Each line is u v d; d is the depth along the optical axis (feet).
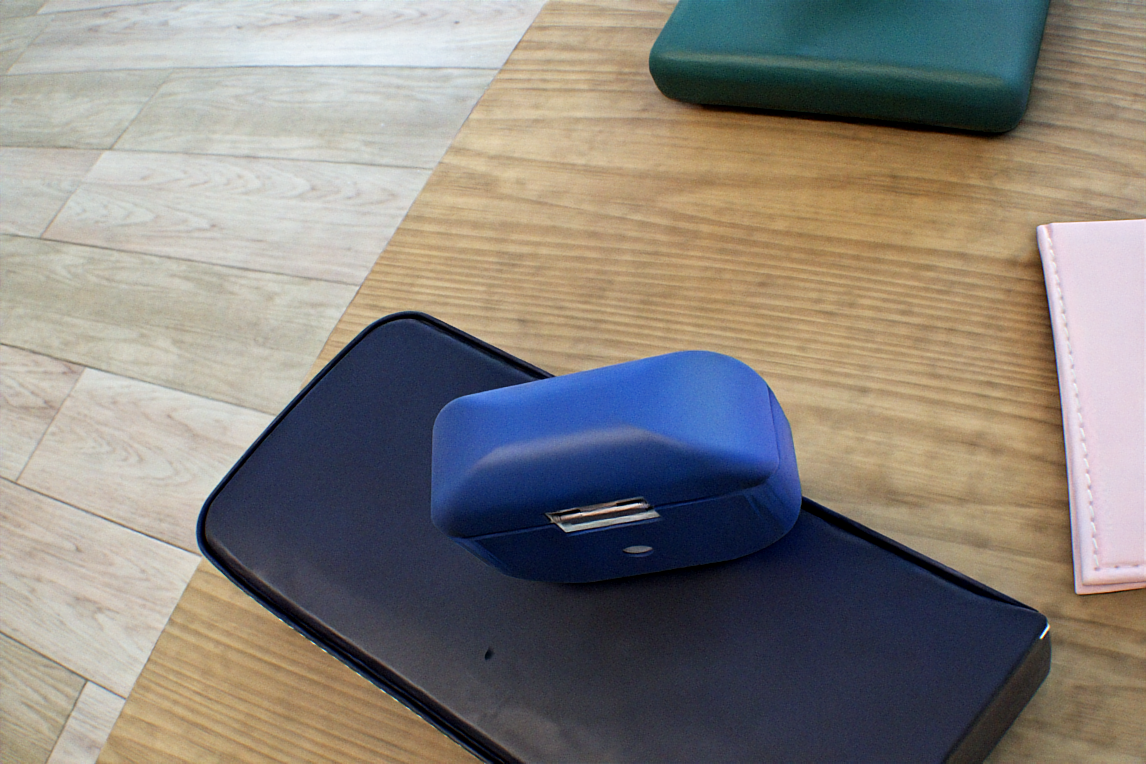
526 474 0.550
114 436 4.511
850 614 0.604
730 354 0.870
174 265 4.962
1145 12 0.921
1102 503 0.685
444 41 5.213
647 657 0.632
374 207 4.719
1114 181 0.838
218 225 5.007
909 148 0.921
